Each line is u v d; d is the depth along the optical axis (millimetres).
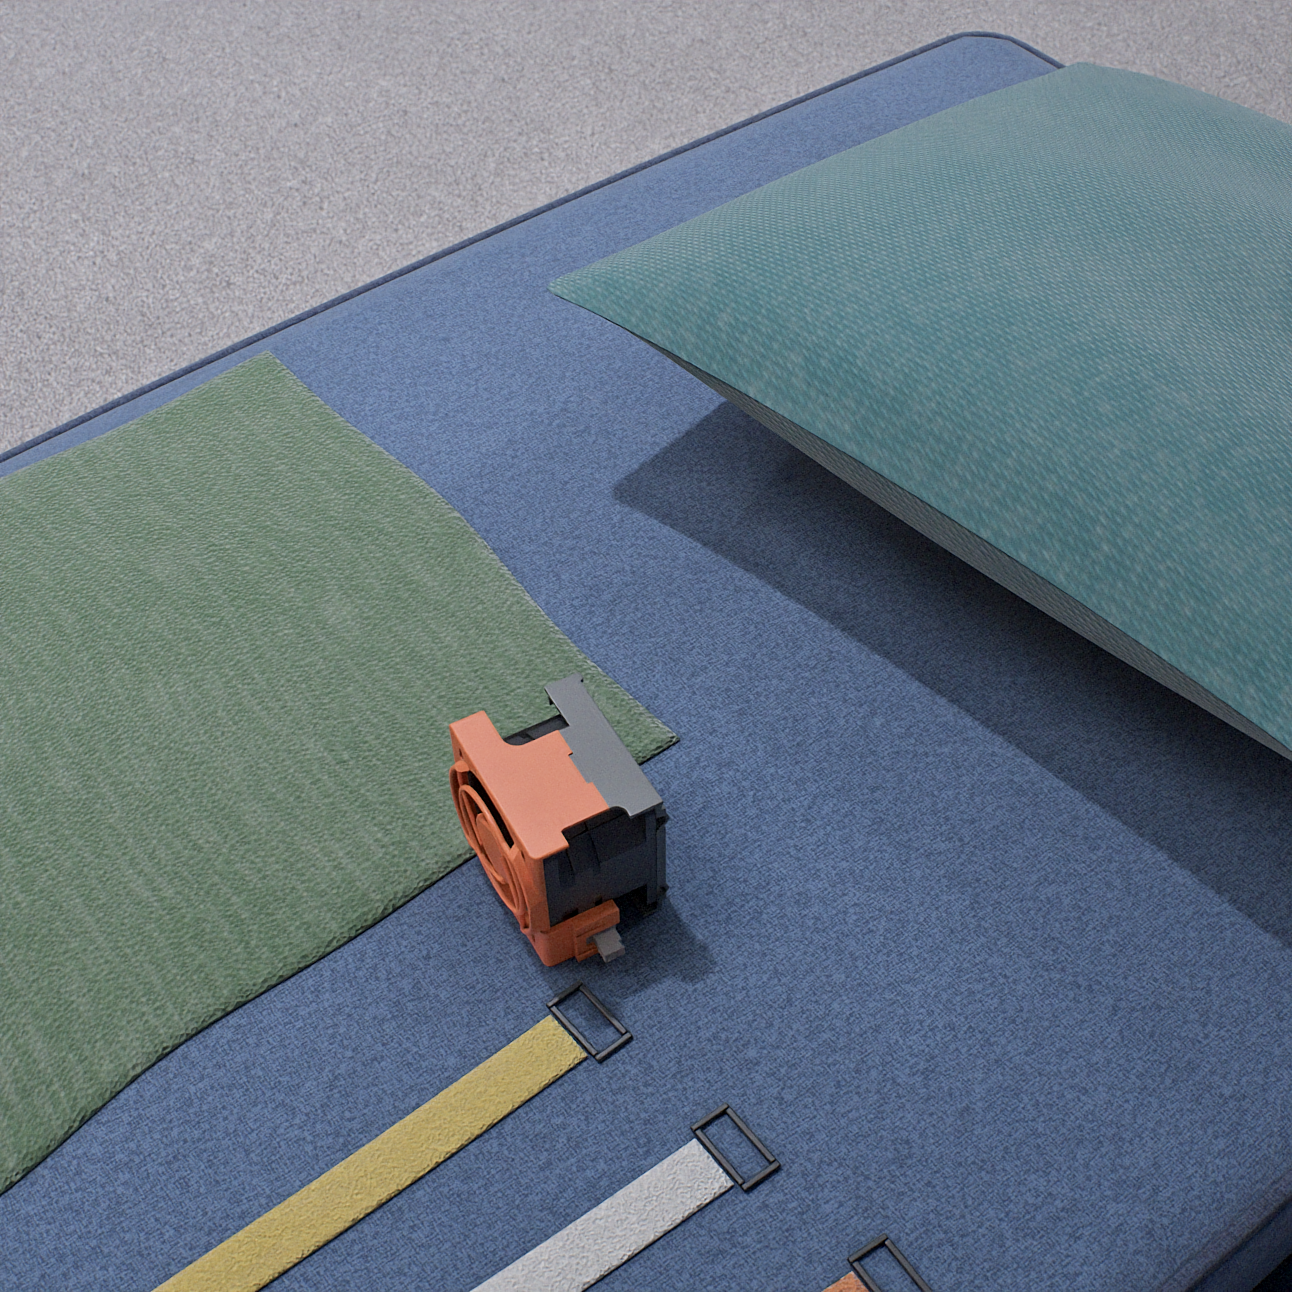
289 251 1580
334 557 725
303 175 1663
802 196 695
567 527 735
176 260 1577
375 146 1693
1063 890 611
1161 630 561
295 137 1709
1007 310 617
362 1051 574
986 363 607
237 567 722
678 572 717
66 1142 551
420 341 818
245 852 627
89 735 664
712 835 630
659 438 770
